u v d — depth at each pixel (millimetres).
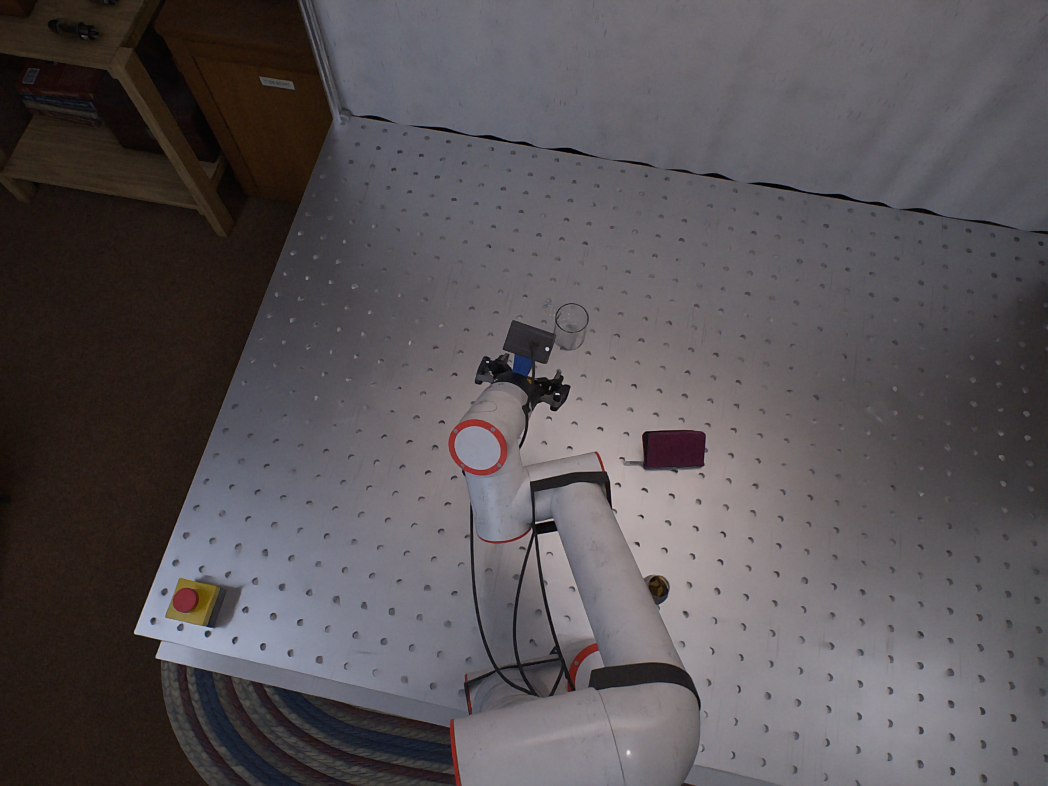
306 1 1407
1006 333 1494
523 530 996
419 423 1420
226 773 1835
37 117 2430
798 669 1263
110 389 2236
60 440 2175
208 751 1854
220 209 2354
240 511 1355
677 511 1355
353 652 1262
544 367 1465
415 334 1493
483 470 946
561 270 1550
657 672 690
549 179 1639
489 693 979
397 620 1282
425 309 1514
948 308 1516
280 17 1809
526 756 626
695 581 1307
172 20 1805
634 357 1473
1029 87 1282
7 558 2044
